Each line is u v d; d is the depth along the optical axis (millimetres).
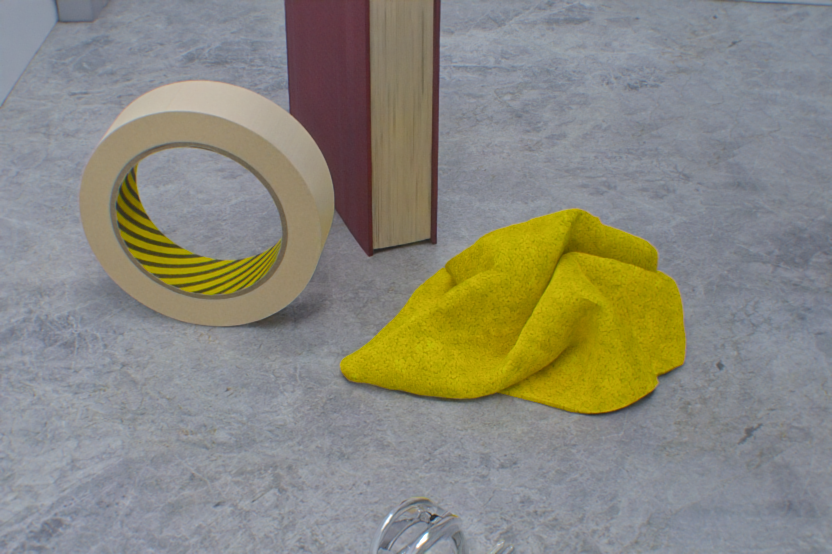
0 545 489
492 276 559
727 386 572
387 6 586
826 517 502
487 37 887
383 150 628
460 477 524
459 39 884
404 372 559
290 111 757
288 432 546
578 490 517
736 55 868
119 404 561
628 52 869
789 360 587
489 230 679
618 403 552
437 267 650
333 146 674
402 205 648
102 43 882
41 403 561
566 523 502
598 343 558
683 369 582
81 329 606
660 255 660
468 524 502
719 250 664
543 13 924
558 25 906
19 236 674
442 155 746
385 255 659
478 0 943
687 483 520
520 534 497
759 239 673
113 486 518
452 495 515
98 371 580
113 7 936
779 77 840
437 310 562
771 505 509
